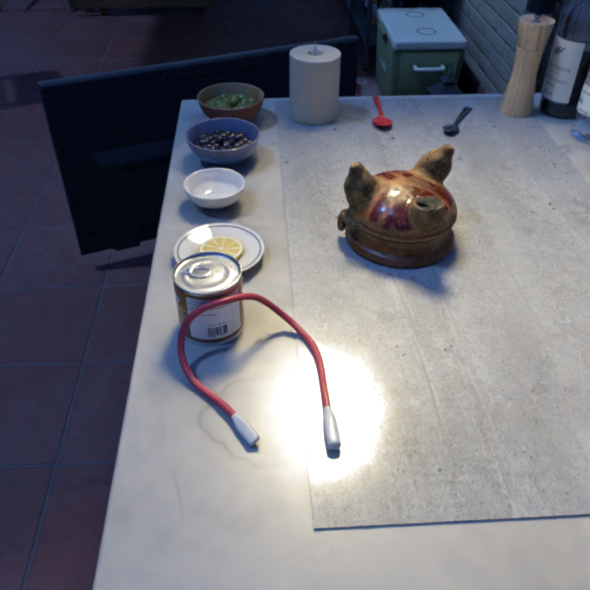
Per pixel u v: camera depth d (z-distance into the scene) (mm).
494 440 629
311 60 1097
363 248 853
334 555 540
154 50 3625
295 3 4327
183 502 578
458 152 1087
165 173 1944
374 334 744
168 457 614
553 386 683
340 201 966
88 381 1707
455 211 841
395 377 692
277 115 1196
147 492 585
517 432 637
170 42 3728
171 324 758
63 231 2244
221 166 1049
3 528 1381
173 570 529
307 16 4112
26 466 1504
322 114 1152
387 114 1201
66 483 1467
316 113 1148
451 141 1118
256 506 575
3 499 1435
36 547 1349
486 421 647
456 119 1169
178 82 1823
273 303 738
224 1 4355
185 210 948
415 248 829
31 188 2465
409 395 673
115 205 1939
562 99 1169
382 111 1211
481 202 965
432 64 2822
